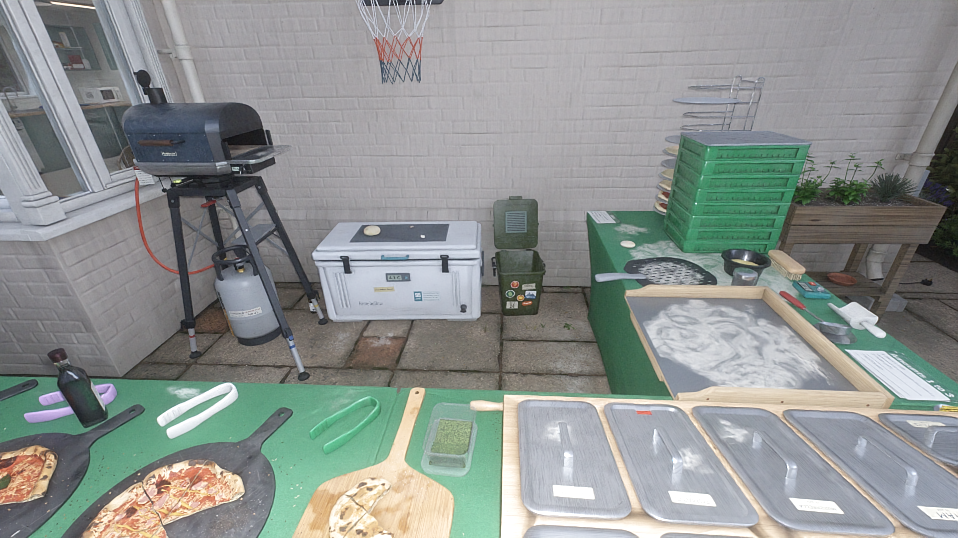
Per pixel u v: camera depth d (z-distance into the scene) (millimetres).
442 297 2644
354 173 2914
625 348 1682
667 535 611
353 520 806
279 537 806
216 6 2506
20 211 1899
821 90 2498
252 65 2640
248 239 2117
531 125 2691
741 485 714
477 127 2718
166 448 999
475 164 2828
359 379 2279
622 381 1767
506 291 2699
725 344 1289
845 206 2328
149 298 2511
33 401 1150
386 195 2972
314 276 3262
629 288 1636
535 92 2601
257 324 2493
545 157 2779
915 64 2409
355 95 2679
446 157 2823
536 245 2927
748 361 1217
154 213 2539
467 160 2820
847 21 2338
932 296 2936
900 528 633
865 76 2451
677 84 2530
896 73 2438
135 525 823
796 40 2390
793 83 2491
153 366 2416
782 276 1700
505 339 2577
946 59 2391
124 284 2351
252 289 2404
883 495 695
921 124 2547
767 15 2346
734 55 2442
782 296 1549
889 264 2910
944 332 2570
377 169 2890
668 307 1483
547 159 2782
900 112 2523
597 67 2519
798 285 1584
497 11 2423
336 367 2378
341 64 2602
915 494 698
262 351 2518
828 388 1115
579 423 883
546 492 698
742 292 1515
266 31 2549
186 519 835
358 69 2607
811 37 2381
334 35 2532
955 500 686
